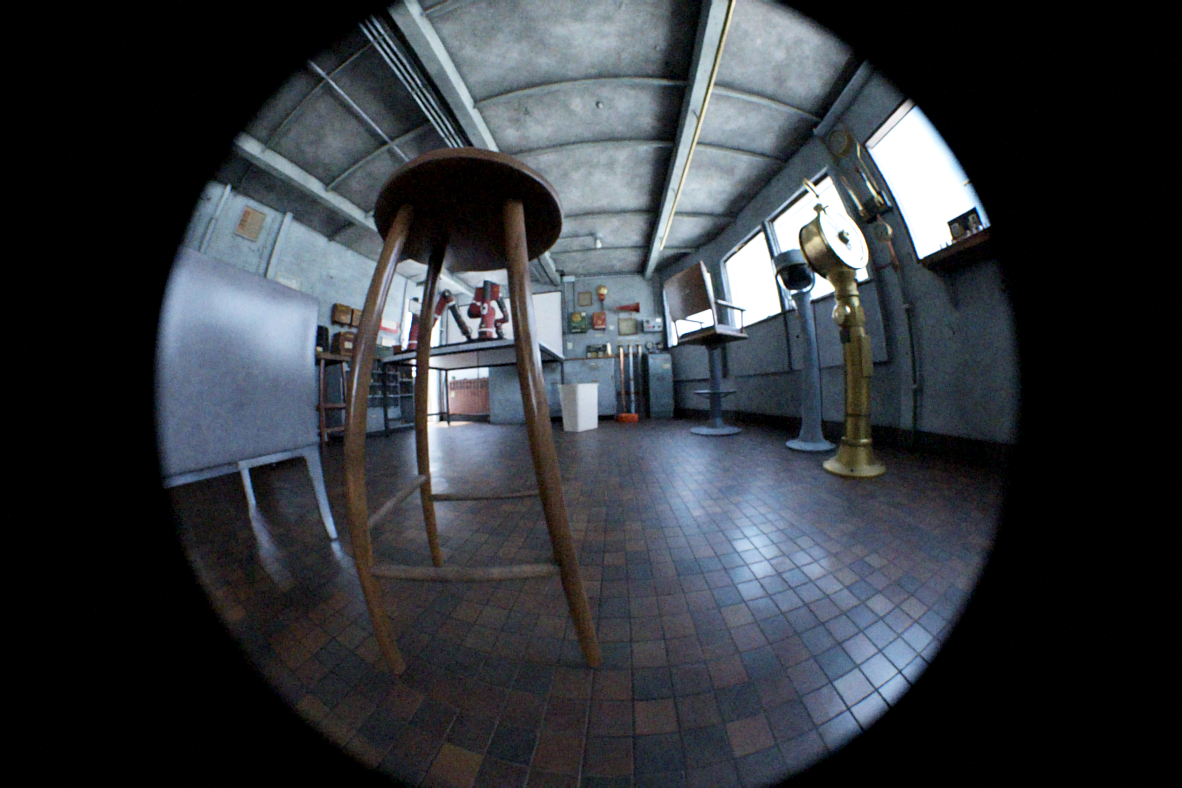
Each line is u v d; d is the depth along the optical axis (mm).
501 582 449
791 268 1153
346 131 689
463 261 444
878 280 864
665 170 1705
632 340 3933
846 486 636
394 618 279
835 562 329
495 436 2501
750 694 145
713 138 1250
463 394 4047
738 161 1432
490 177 241
